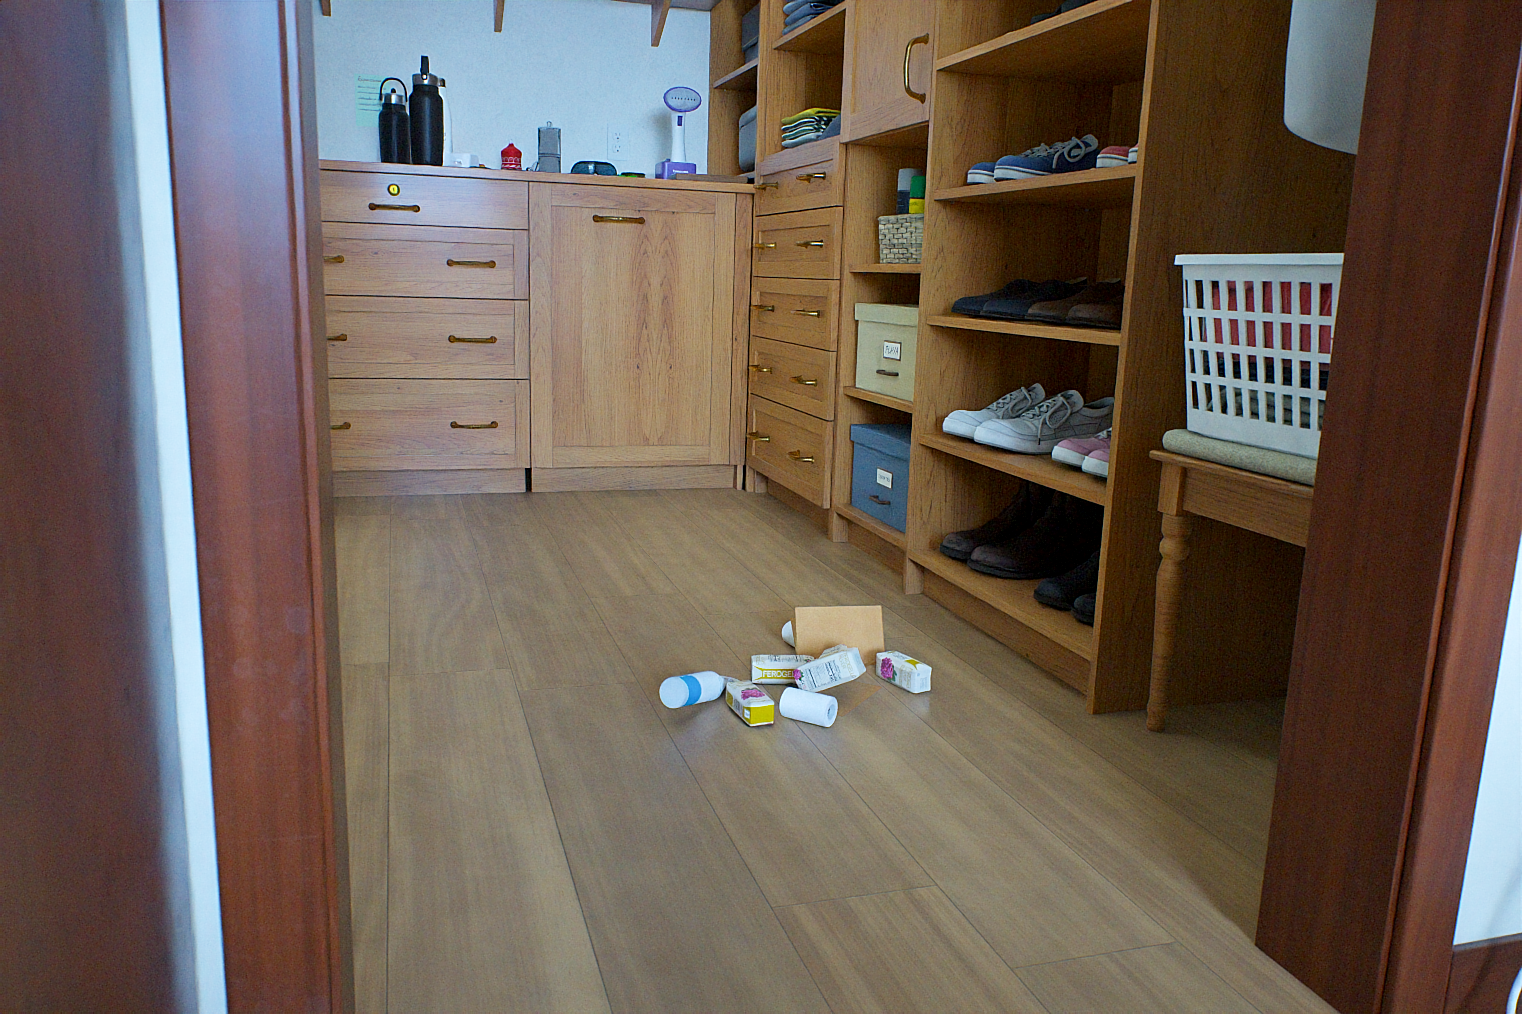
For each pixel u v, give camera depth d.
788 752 1.617
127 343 0.570
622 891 1.240
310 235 0.670
